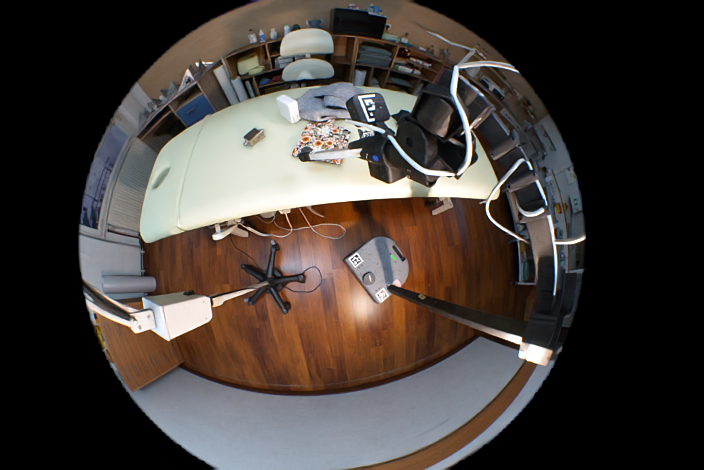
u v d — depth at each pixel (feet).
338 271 3.351
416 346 3.182
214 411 1.363
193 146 1.332
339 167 1.319
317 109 1.263
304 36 1.214
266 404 2.237
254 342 3.049
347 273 3.353
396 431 1.195
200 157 1.296
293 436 1.299
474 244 3.595
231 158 1.299
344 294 3.296
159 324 0.450
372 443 1.024
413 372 2.934
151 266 3.038
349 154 0.727
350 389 2.864
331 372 3.035
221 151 1.309
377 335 3.202
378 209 3.555
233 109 1.409
